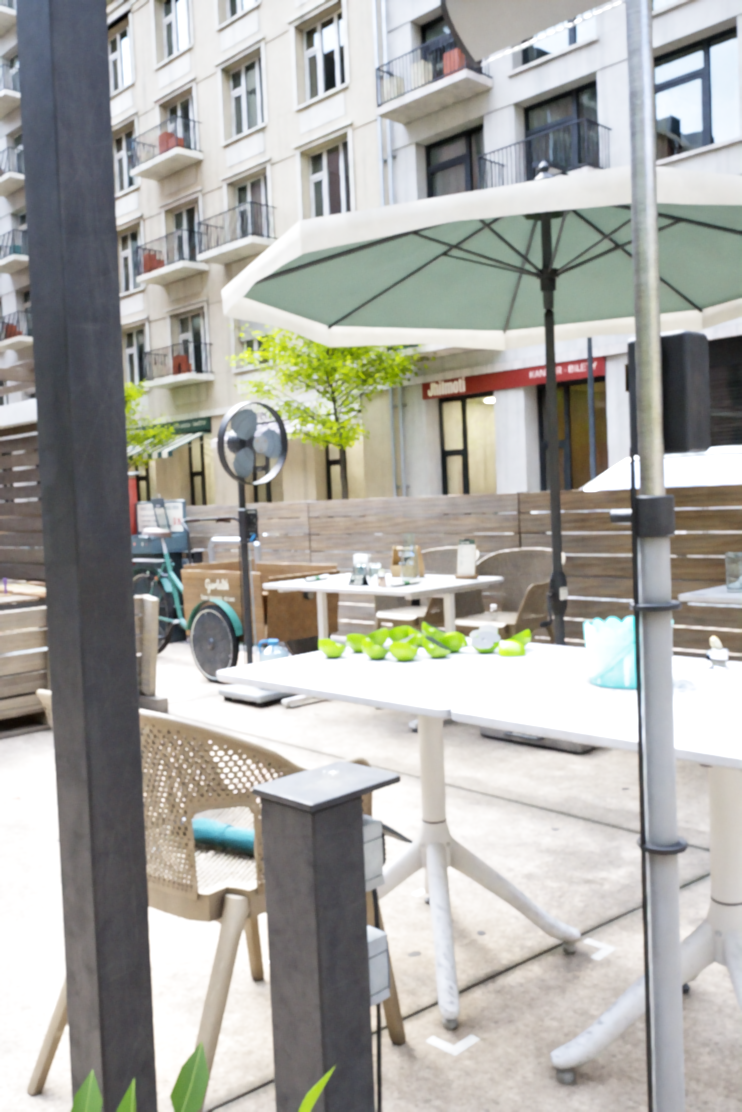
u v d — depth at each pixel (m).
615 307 5.589
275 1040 1.321
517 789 3.781
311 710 5.363
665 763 1.200
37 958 2.524
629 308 5.594
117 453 1.057
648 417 1.183
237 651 6.119
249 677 2.311
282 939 1.295
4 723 5.369
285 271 4.497
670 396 1.194
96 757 1.039
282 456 5.826
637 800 3.587
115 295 1.054
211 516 8.308
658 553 1.186
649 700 1.202
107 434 1.047
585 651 2.475
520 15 1.350
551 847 3.152
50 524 1.052
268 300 4.839
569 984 2.275
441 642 2.521
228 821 2.189
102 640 1.044
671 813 1.204
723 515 5.083
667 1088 1.222
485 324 5.865
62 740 1.062
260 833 1.740
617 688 2.003
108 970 1.052
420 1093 1.885
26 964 2.494
